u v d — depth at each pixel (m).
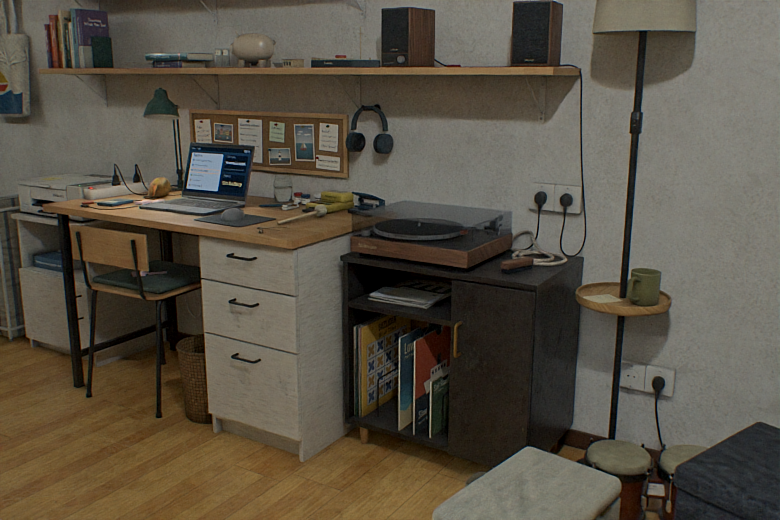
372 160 2.778
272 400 2.447
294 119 2.916
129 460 2.463
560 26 2.247
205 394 2.686
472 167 2.570
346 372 2.506
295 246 2.262
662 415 2.390
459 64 2.522
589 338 2.469
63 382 3.085
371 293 2.538
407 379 2.459
